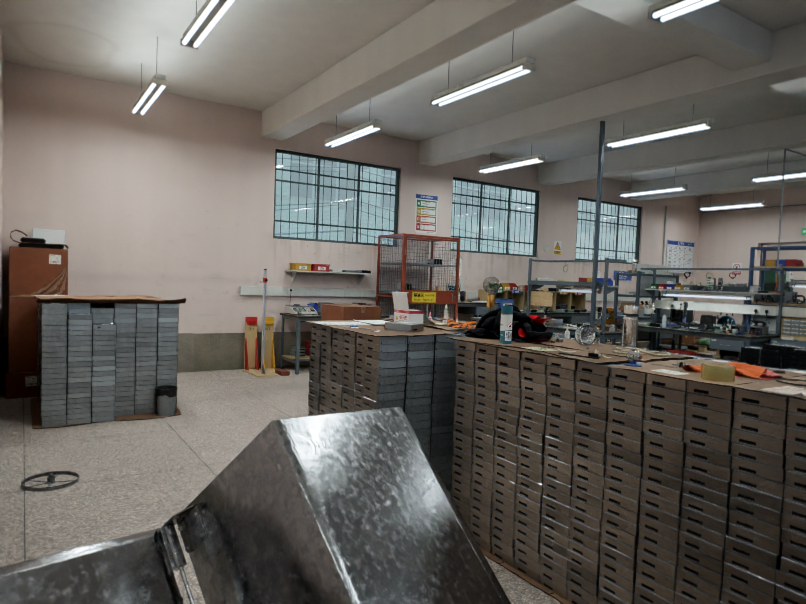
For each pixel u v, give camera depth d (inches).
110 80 261.82
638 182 462.91
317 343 143.80
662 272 353.42
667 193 442.01
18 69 244.89
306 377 286.29
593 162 371.91
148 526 113.61
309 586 51.39
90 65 243.35
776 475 66.39
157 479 139.30
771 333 290.40
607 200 454.64
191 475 142.88
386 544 55.17
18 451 156.37
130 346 197.44
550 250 423.46
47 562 51.92
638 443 81.34
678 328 303.61
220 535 59.27
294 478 53.49
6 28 208.40
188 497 128.92
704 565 73.36
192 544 61.69
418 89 258.55
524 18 155.95
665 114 282.08
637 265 351.48
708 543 72.87
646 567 80.13
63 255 243.48
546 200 418.37
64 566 52.46
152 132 274.42
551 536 94.52
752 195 486.52
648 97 225.16
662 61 216.44
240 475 58.08
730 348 274.32
